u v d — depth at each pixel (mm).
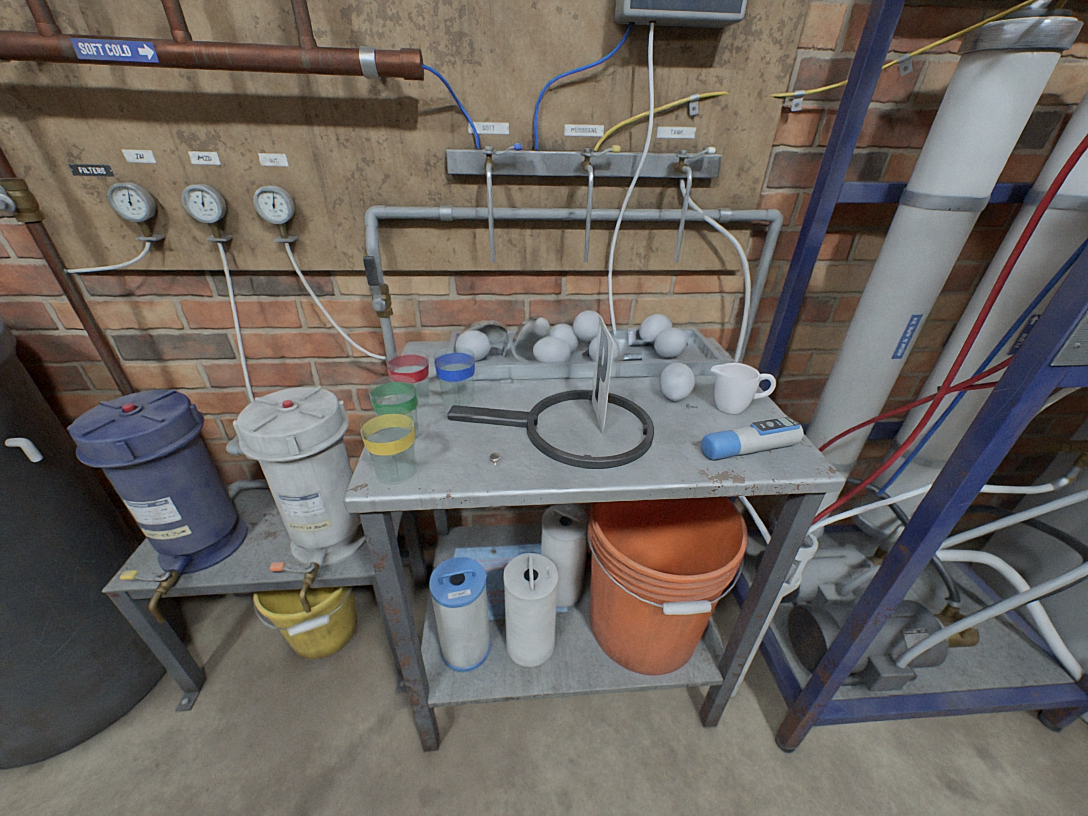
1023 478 1544
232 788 1025
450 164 866
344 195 902
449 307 1061
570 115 861
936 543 713
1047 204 575
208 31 758
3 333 860
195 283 987
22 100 787
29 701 975
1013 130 756
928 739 1138
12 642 910
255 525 1111
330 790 1024
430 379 918
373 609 1391
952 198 812
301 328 1059
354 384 1148
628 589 887
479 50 799
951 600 1095
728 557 969
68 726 1050
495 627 1117
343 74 735
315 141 850
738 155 922
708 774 1064
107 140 825
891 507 1177
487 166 803
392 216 902
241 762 1065
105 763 1060
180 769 1052
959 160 789
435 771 1057
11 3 724
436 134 860
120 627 1086
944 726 1163
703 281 1079
